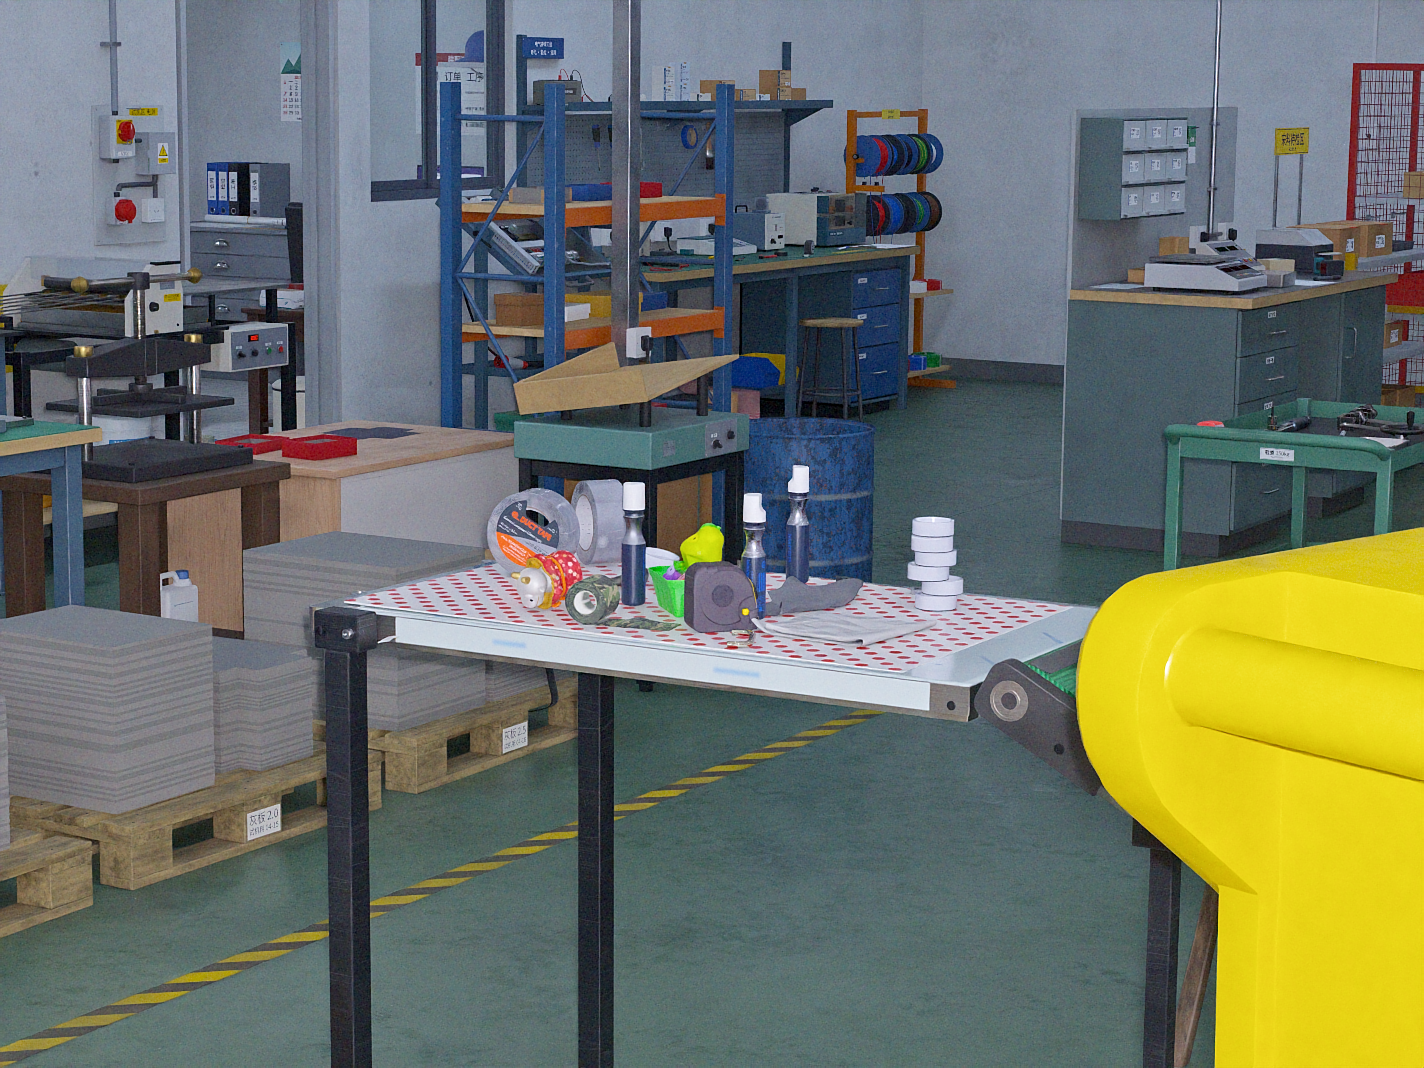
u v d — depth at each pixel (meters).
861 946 5.509
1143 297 9.979
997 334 15.644
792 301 13.172
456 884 5.891
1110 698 2.002
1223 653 1.967
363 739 3.736
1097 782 3.228
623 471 7.678
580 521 4.103
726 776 6.820
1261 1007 2.108
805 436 8.534
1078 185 10.097
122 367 6.986
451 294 8.393
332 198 11.360
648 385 7.786
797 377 13.899
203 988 5.216
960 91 15.564
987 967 5.388
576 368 8.037
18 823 5.975
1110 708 2.003
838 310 13.738
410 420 11.936
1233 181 11.399
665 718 7.421
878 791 6.694
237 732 6.292
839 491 8.595
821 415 13.883
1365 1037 2.053
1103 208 10.064
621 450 7.654
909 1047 4.942
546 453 7.776
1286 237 11.102
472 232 11.567
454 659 6.836
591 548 4.041
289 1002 5.143
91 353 6.906
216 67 15.829
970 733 7.290
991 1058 4.892
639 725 7.338
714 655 3.463
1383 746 1.855
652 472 7.640
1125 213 10.067
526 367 11.839
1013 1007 5.160
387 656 6.651
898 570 9.653
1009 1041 4.979
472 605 3.757
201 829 6.297
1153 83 15.004
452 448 7.860
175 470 6.983
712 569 3.579
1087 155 10.068
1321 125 14.581
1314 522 10.786
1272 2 14.625
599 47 12.904
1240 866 2.072
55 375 10.114
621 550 4.040
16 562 7.034
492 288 12.357
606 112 13.001
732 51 13.909
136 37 10.313
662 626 3.625
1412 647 1.982
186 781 6.083
